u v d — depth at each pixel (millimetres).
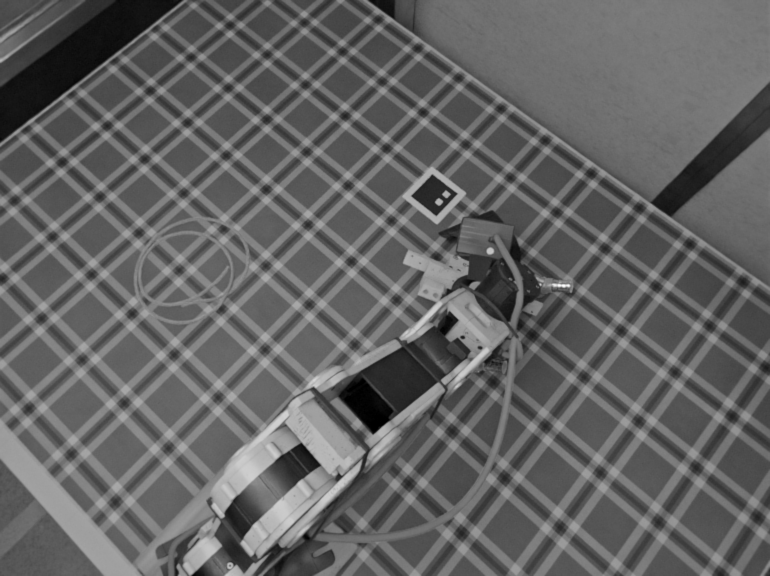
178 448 821
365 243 921
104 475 809
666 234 928
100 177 956
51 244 918
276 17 1061
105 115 993
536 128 990
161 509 795
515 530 789
